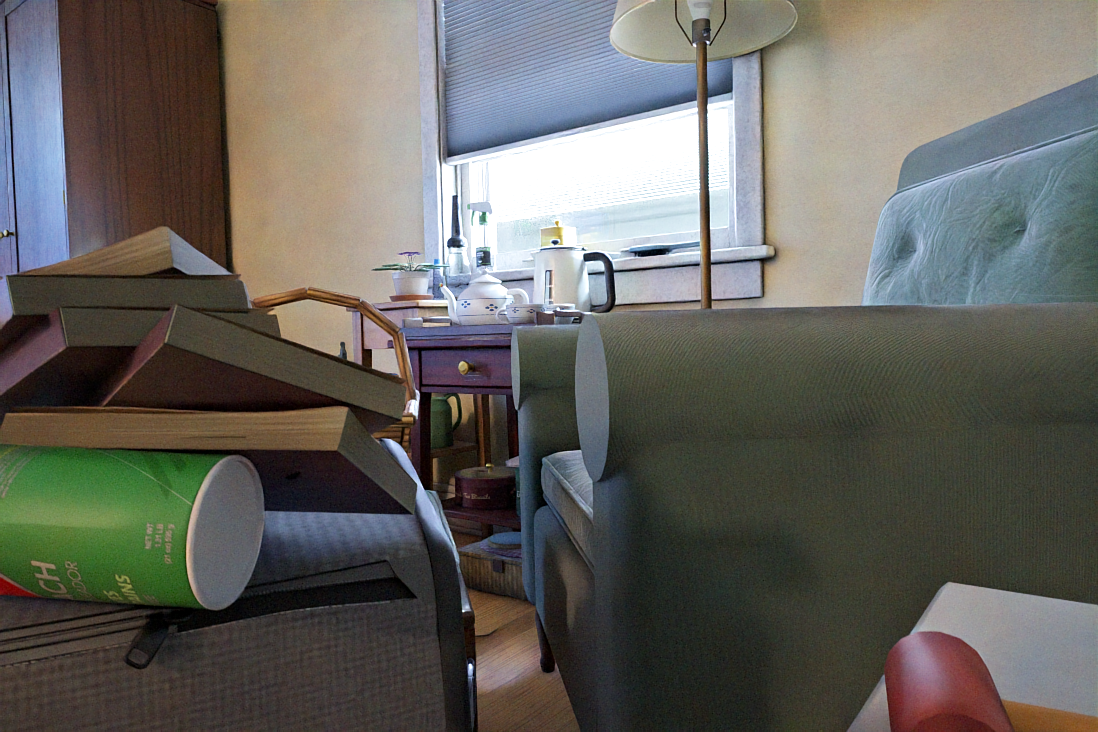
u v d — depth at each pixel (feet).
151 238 1.165
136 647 1.059
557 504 3.420
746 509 2.005
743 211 5.665
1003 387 2.060
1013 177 3.178
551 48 6.833
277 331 1.300
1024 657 1.097
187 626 1.126
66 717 1.033
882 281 3.979
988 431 2.090
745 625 2.016
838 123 5.274
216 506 1.051
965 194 3.446
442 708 1.282
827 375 2.000
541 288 6.068
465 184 7.773
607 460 1.976
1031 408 2.084
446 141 7.682
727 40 5.610
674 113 6.105
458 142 7.560
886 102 5.078
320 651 1.190
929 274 3.585
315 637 1.186
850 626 2.056
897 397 2.021
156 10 9.203
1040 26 4.533
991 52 4.694
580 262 6.079
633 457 1.971
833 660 2.053
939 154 4.218
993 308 2.224
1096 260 2.716
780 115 5.519
